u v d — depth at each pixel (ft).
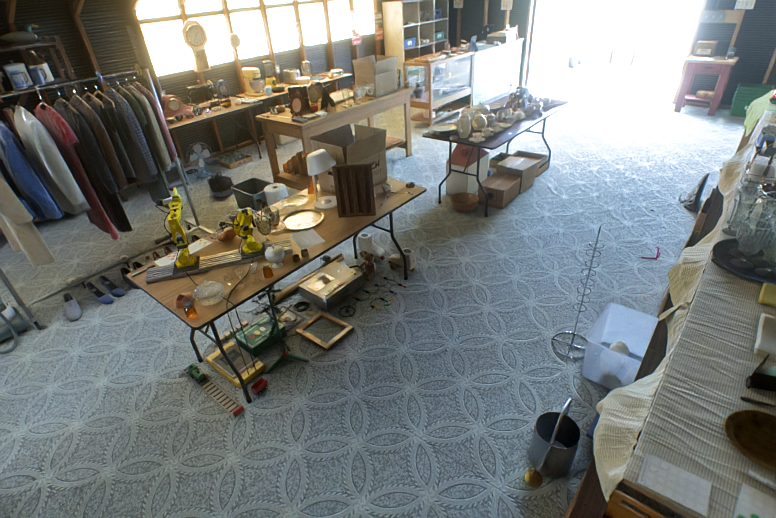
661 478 3.609
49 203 9.639
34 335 10.358
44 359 9.636
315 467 7.097
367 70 15.928
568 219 13.421
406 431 7.558
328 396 8.303
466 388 8.255
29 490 7.044
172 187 17.416
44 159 9.404
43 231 15.073
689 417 4.078
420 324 9.845
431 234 13.175
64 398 8.649
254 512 6.540
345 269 11.237
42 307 11.296
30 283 12.308
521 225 13.291
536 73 31.872
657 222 12.936
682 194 13.698
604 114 22.351
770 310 5.212
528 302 10.242
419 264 11.866
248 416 8.024
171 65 17.999
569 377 8.309
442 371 8.646
